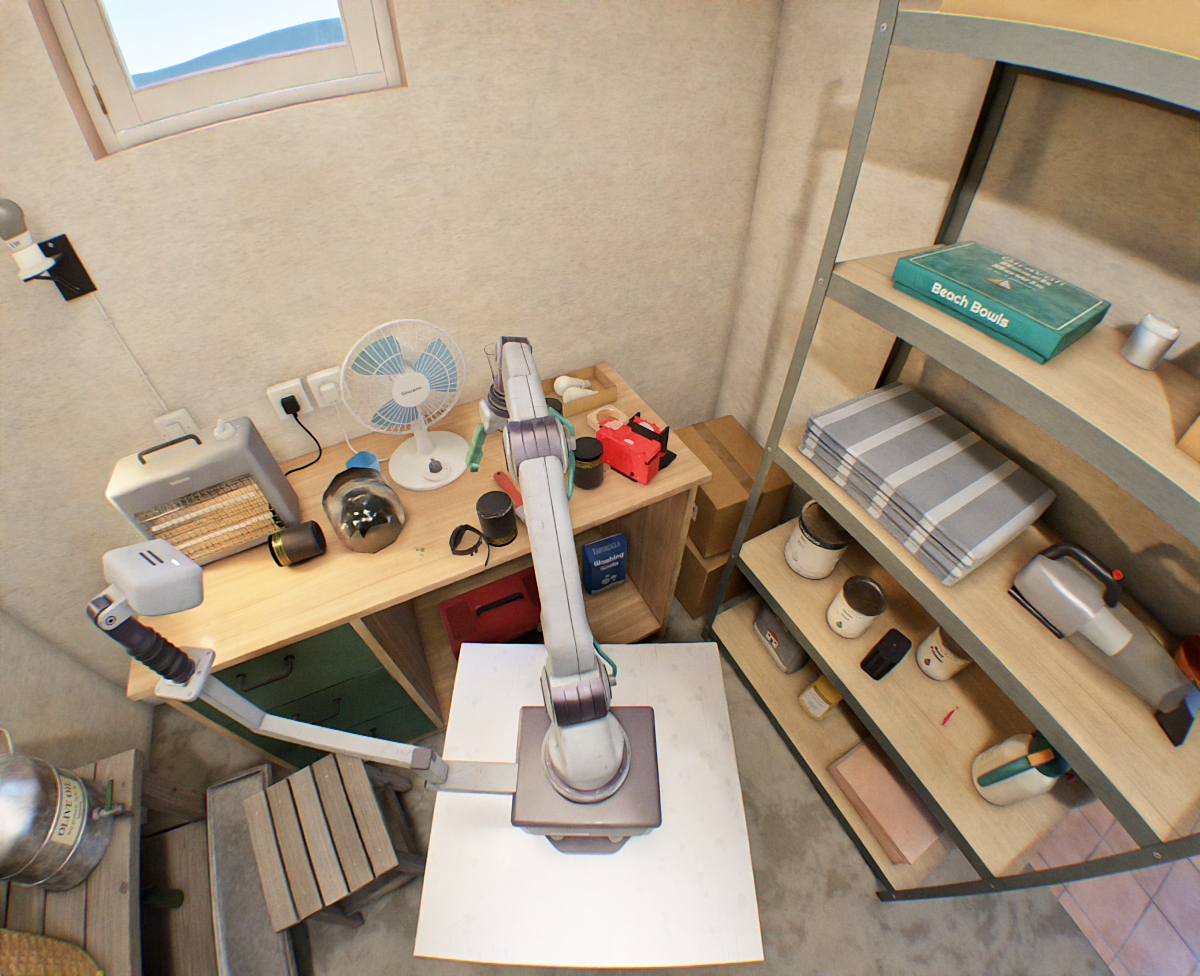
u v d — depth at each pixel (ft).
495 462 3.884
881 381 3.729
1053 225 2.229
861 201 3.346
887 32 1.674
